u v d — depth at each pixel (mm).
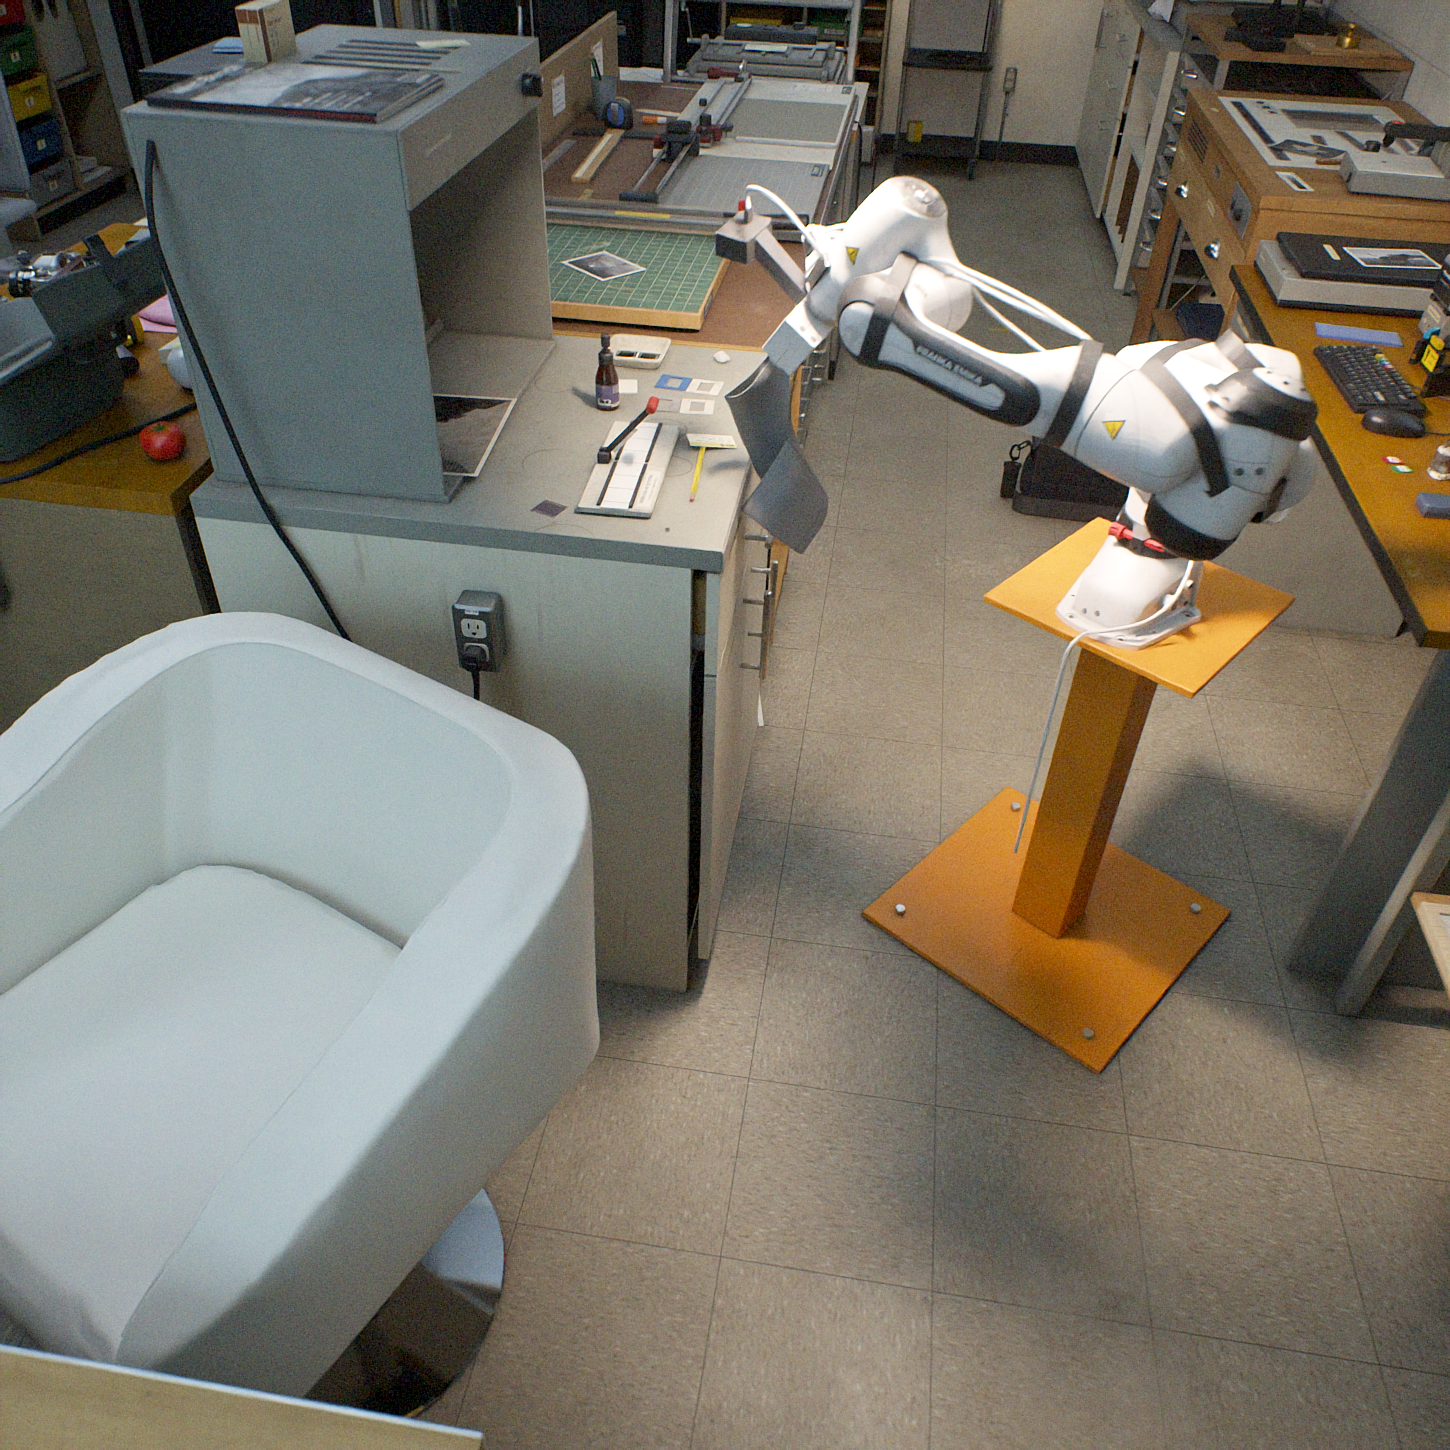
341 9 4928
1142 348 1570
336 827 1418
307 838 1446
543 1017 1145
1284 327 2605
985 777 2568
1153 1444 1561
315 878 1460
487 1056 1072
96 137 5480
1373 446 2160
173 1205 1103
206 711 1392
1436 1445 1569
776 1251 1747
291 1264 943
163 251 1444
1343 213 2854
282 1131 981
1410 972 2137
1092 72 6039
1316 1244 1778
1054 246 5363
